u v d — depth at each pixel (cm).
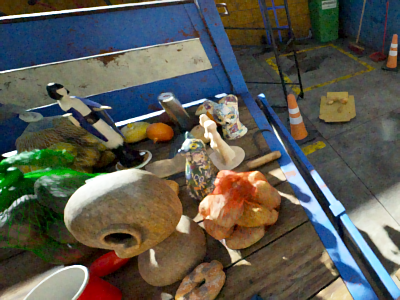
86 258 51.2
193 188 56.3
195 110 95.8
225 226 45.2
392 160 186.9
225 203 41.9
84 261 50.7
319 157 190.0
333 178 173.1
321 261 50.4
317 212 59.5
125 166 70.4
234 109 77.0
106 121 65.8
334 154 192.5
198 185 56.4
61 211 44.2
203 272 46.5
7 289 46.7
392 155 191.2
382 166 182.0
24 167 59.0
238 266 49.8
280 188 65.4
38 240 47.5
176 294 44.1
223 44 89.8
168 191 42.0
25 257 51.5
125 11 71.7
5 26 60.9
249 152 76.6
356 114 236.6
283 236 54.7
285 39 407.9
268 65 331.5
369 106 247.8
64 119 64.5
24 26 62.6
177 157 72.2
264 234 55.2
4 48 62.8
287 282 47.4
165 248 46.2
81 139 65.6
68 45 69.1
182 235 48.5
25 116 59.1
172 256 45.9
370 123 224.8
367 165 182.9
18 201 43.2
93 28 70.0
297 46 390.5
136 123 81.9
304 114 237.2
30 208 43.5
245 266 49.7
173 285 47.1
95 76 76.6
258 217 49.1
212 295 44.3
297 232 55.5
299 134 201.5
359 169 179.8
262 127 86.9
